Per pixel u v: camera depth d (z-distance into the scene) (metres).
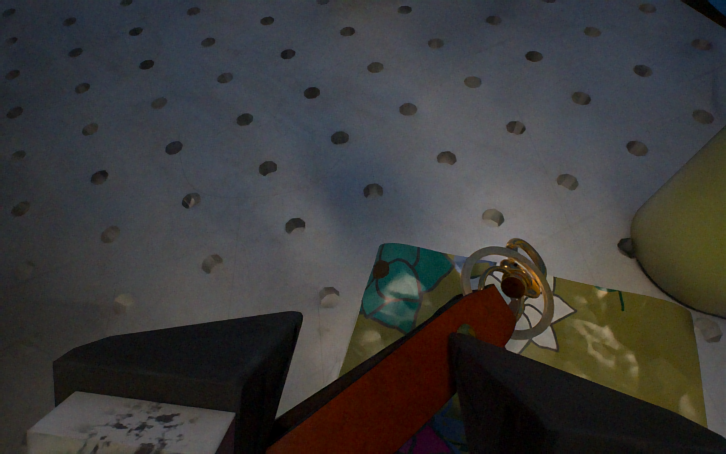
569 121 0.259
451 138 0.260
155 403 0.054
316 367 0.198
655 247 0.195
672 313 0.190
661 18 0.299
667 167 0.237
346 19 0.329
